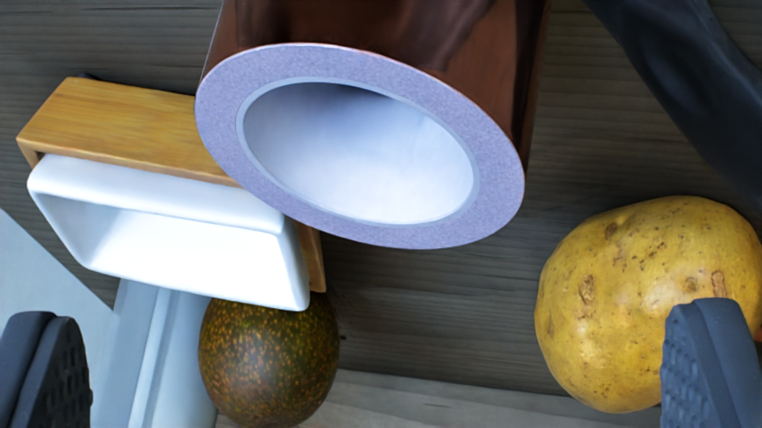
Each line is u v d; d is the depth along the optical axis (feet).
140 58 1.528
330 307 1.953
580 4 1.223
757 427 0.530
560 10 1.241
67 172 1.519
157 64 1.533
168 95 1.558
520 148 0.888
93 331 2.797
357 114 1.063
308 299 1.698
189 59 1.504
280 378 1.824
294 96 1.030
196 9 1.393
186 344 2.149
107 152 1.501
